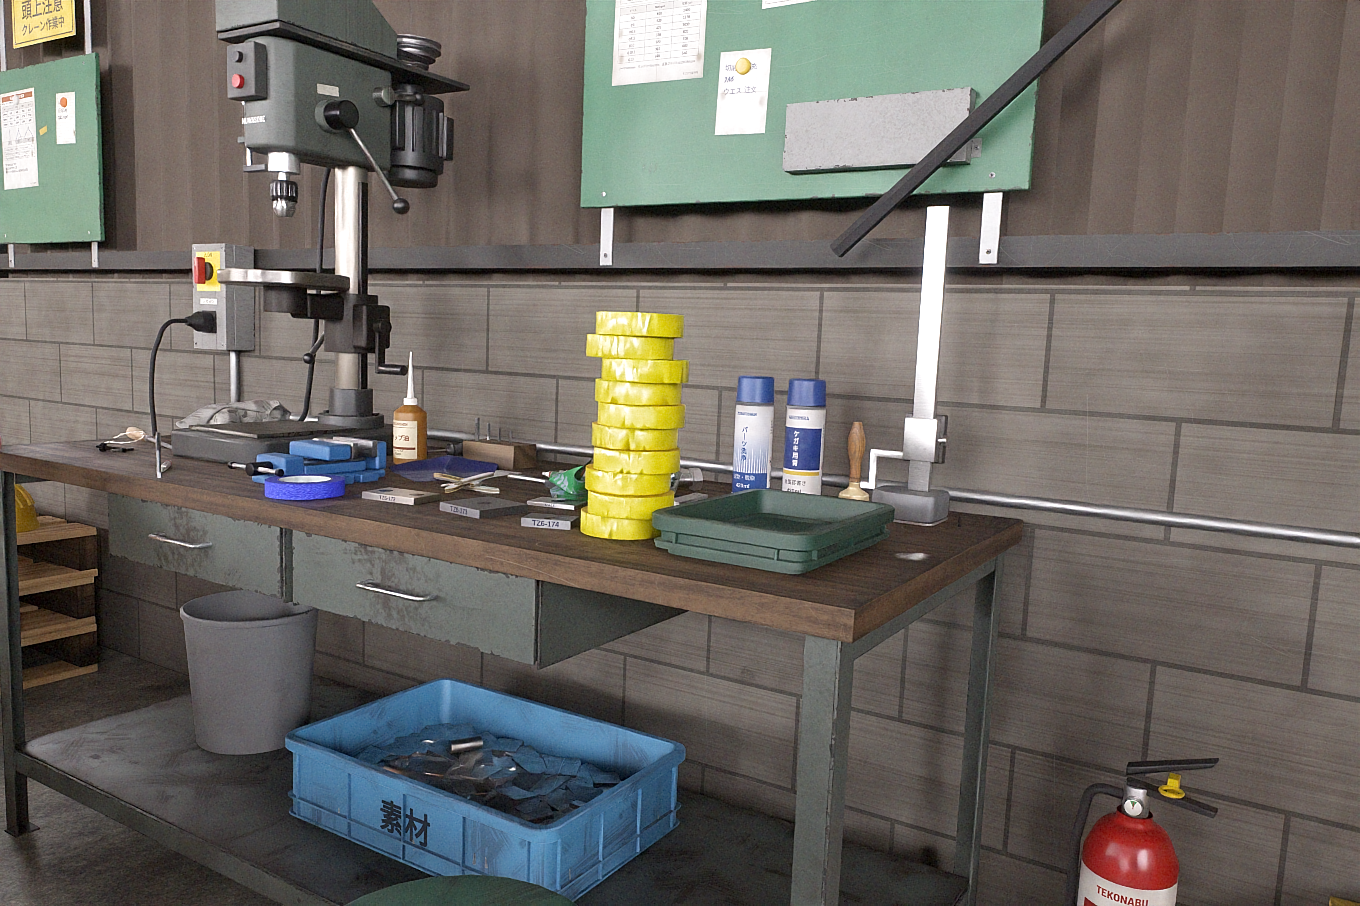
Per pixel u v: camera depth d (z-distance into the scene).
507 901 1.089
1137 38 1.663
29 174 3.290
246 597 2.274
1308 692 1.521
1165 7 1.649
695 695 2.103
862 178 1.815
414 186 2.298
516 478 1.836
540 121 2.299
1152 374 1.597
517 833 1.524
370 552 1.443
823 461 1.906
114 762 2.027
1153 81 1.667
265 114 1.918
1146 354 1.599
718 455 2.025
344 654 2.678
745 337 1.971
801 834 1.114
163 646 3.124
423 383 2.440
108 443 2.139
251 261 2.728
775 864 1.737
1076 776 1.711
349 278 2.050
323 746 1.884
